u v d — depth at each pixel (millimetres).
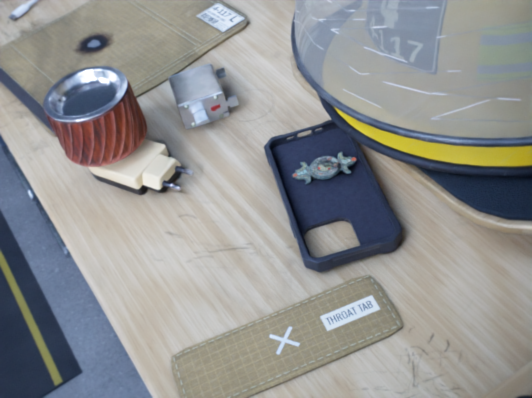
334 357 505
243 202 626
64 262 1864
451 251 551
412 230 571
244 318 544
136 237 621
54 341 1695
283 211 610
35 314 1758
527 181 485
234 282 569
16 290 1822
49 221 1599
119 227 633
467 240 555
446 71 430
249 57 768
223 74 735
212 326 545
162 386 518
